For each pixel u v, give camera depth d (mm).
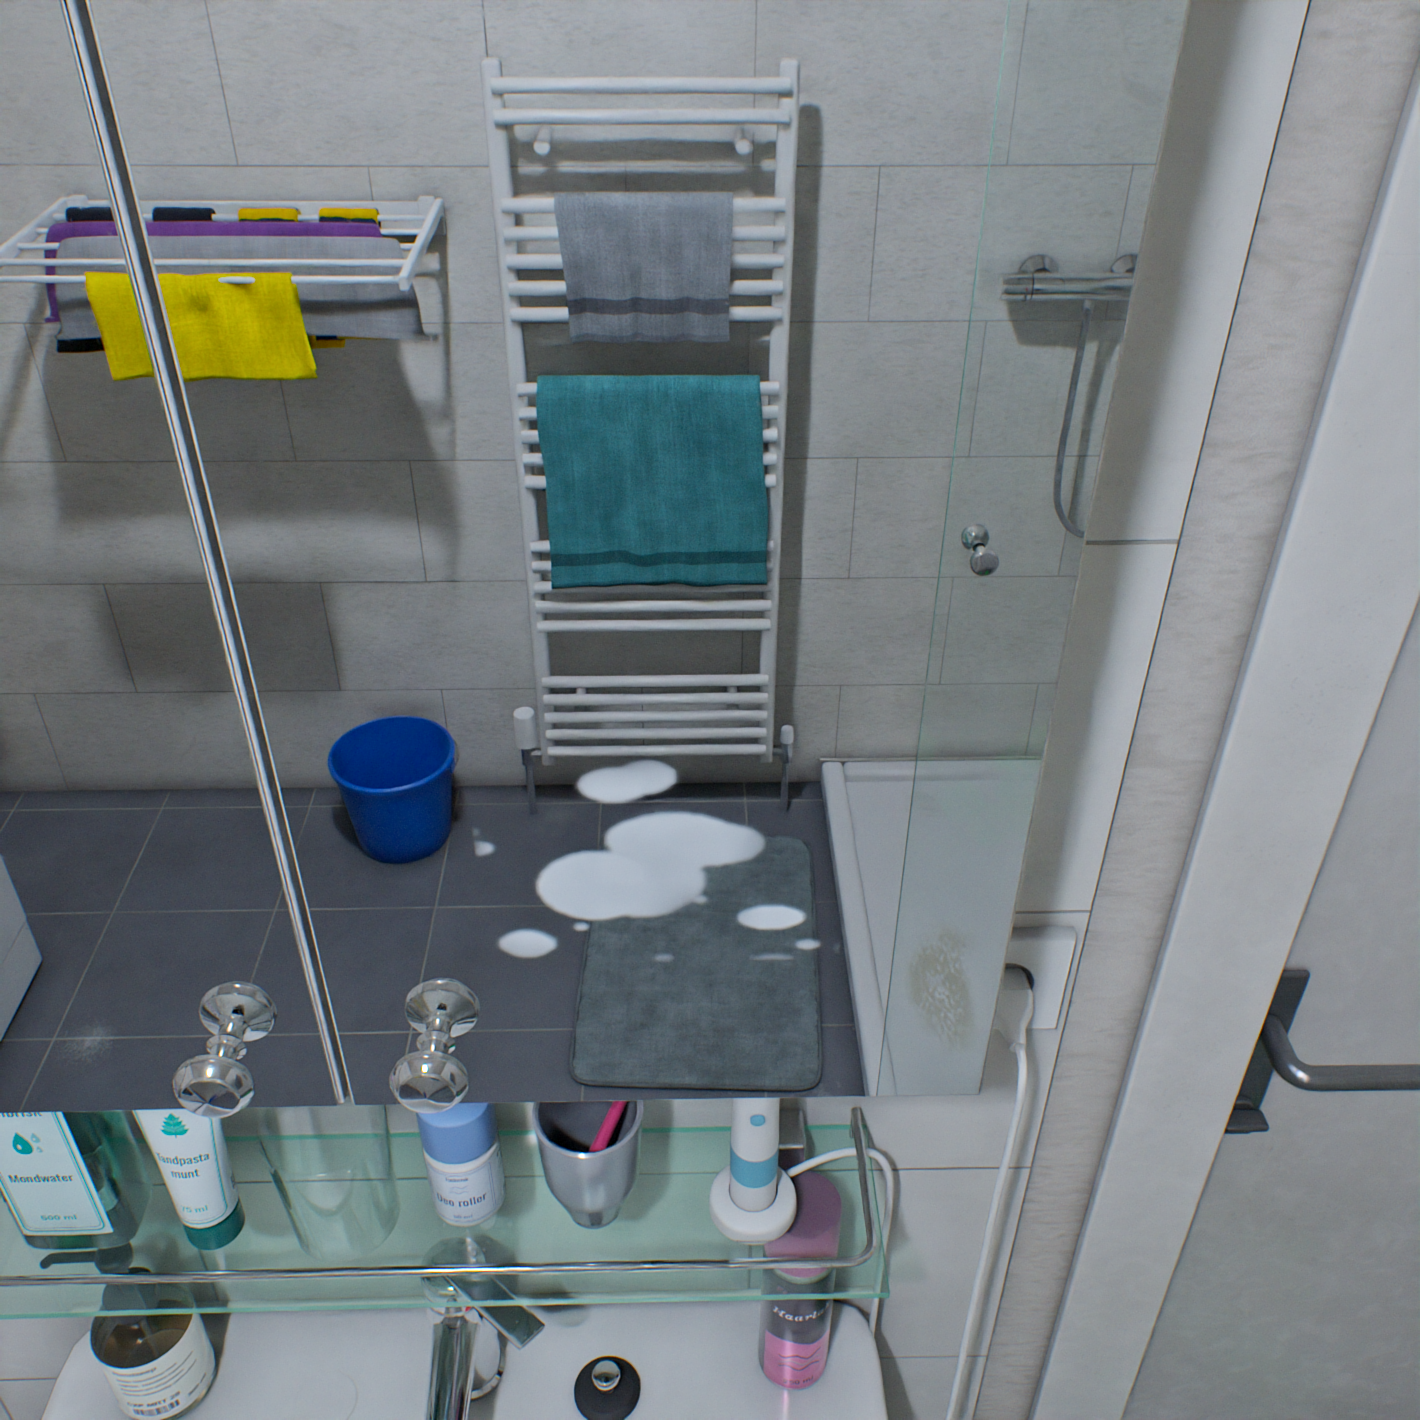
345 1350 1002
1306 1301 1237
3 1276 797
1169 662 713
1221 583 685
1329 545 660
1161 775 758
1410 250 576
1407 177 558
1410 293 587
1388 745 857
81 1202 805
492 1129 817
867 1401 973
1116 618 684
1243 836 771
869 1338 1011
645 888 555
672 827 536
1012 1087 901
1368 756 862
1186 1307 1239
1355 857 913
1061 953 811
